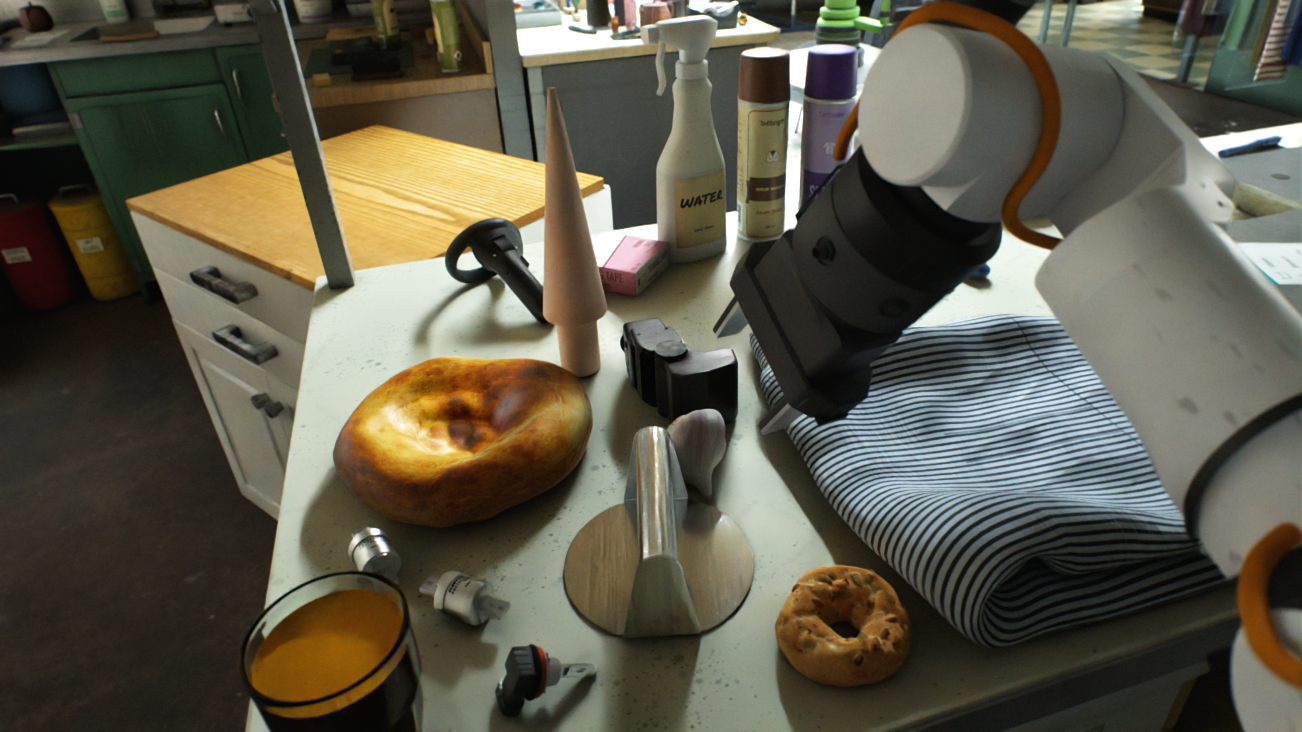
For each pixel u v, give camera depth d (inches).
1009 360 30.04
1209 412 10.42
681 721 19.04
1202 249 11.18
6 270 112.05
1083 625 20.93
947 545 20.16
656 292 37.66
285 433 65.01
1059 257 12.26
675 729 18.87
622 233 43.66
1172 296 11.02
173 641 65.20
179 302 66.81
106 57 100.11
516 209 59.58
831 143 39.28
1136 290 11.31
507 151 89.24
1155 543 20.65
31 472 84.45
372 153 72.45
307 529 25.03
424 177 66.40
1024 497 21.05
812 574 21.29
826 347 18.05
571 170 27.86
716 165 38.47
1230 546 10.29
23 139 104.69
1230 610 21.17
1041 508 20.58
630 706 19.42
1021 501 20.80
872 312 16.64
